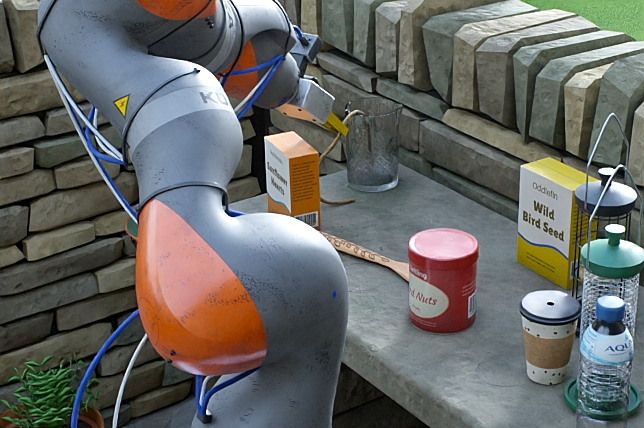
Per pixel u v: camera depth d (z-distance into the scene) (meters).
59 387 2.597
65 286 2.807
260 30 1.846
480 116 2.309
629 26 5.655
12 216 2.675
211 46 1.716
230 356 1.371
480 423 1.658
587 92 2.027
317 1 2.627
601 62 2.113
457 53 2.279
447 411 1.703
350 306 1.946
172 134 1.447
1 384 2.810
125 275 2.876
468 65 2.259
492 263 2.062
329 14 2.597
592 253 1.591
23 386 2.832
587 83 2.029
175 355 1.374
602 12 5.863
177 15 1.565
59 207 2.737
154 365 3.026
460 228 2.183
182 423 2.883
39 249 2.733
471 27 2.270
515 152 2.210
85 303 2.859
